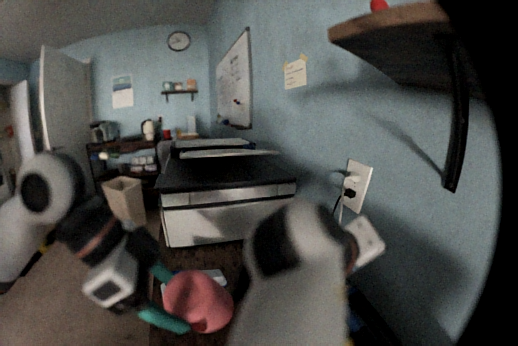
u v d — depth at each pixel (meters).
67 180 0.118
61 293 0.868
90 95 1.807
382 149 0.226
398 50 0.068
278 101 0.601
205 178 0.430
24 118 1.406
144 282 0.142
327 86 0.342
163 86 1.880
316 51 0.334
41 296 0.776
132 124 2.083
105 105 1.916
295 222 0.099
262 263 0.111
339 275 0.072
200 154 0.428
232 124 1.195
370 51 0.101
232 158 0.612
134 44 1.659
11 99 1.207
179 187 0.388
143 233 0.169
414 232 0.153
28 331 0.470
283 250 0.099
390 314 0.157
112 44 1.595
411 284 0.134
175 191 0.390
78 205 0.131
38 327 0.540
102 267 0.122
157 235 1.641
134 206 1.621
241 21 0.742
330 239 0.089
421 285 0.111
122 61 1.727
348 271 0.121
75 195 0.132
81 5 0.774
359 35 0.083
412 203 0.163
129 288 0.120
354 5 0.148
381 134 0.222
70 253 1.288
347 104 0.295
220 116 1.537
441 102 0.074
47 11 0.599
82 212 0.126
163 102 2.041
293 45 0.418
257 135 0.846
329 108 0.357
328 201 0.407
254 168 0.498
